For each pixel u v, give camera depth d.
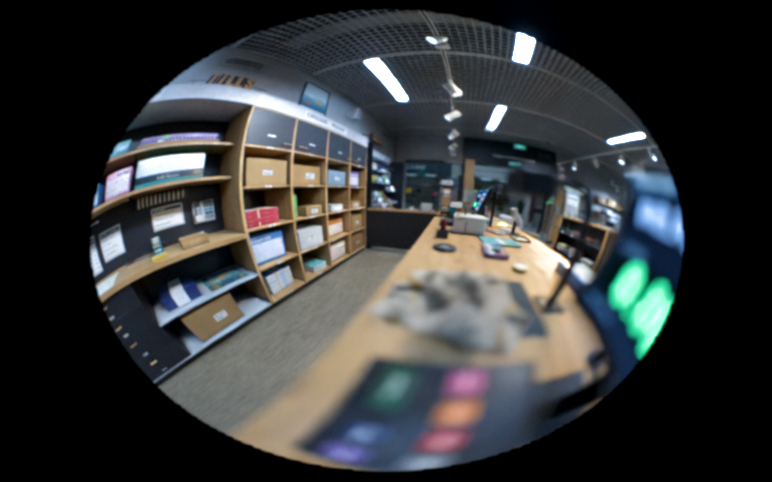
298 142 1.174
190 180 0.562
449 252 0.666
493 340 0.200
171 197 0.520
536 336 0.197
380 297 0.368
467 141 3.821
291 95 1.104
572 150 2.375
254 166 0.913
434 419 0.064
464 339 0.217
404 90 1.777
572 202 2.084
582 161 2.643
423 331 0.254
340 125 1.578
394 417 0.075
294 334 1.023
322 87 1.396
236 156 0.777
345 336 0.244
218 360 0.508
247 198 1.258
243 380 0.437
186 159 0.468
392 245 2.766
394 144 4.560
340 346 0.219
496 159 3.765
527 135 2.687
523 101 1.295
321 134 1.381
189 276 0.705
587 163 2.564
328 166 2.106
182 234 0.722
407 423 0.062
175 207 0.619
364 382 0.138
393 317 0.296
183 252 0.547
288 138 1.060
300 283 1.618
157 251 0.433
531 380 0.079
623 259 0.065
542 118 1.582
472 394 0.091
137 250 0.299
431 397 0.102
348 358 0.195
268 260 1.282
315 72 1.014
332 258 2.185
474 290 0.323
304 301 1.472
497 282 0.333
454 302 0.285
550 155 3.032
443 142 4.188
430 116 2.888
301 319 1.212
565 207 2.150
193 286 0.634
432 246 0.720
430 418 0.067
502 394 0.076
